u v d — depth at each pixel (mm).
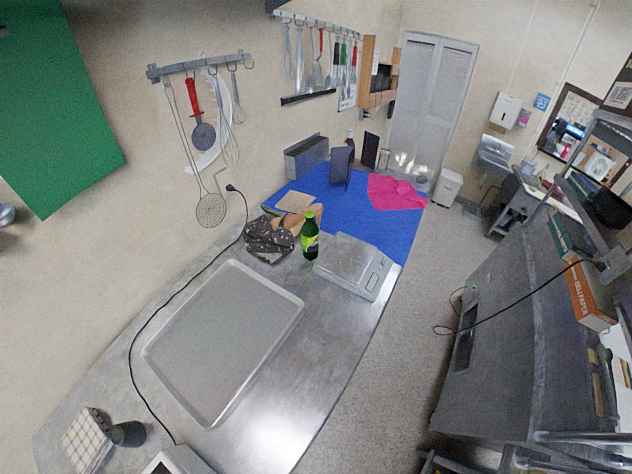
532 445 313
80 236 375
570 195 565
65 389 356
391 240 883
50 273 310
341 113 1391
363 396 1162
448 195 2387
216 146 680
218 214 852
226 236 885
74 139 253
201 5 340
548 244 700
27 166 184
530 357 503
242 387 434
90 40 196
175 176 598
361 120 1691
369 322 641
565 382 335
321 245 859
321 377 526
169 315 623
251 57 597
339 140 1562
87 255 407
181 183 631
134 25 251
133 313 609
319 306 679
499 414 485
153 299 684
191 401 409
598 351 294
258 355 514
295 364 550
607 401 206
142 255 589
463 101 1811
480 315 1047
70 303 377
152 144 478
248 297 634
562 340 428
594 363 276
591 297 352
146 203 541
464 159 2214
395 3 1199
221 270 682
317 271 738
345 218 972
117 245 493
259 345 534
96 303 462
